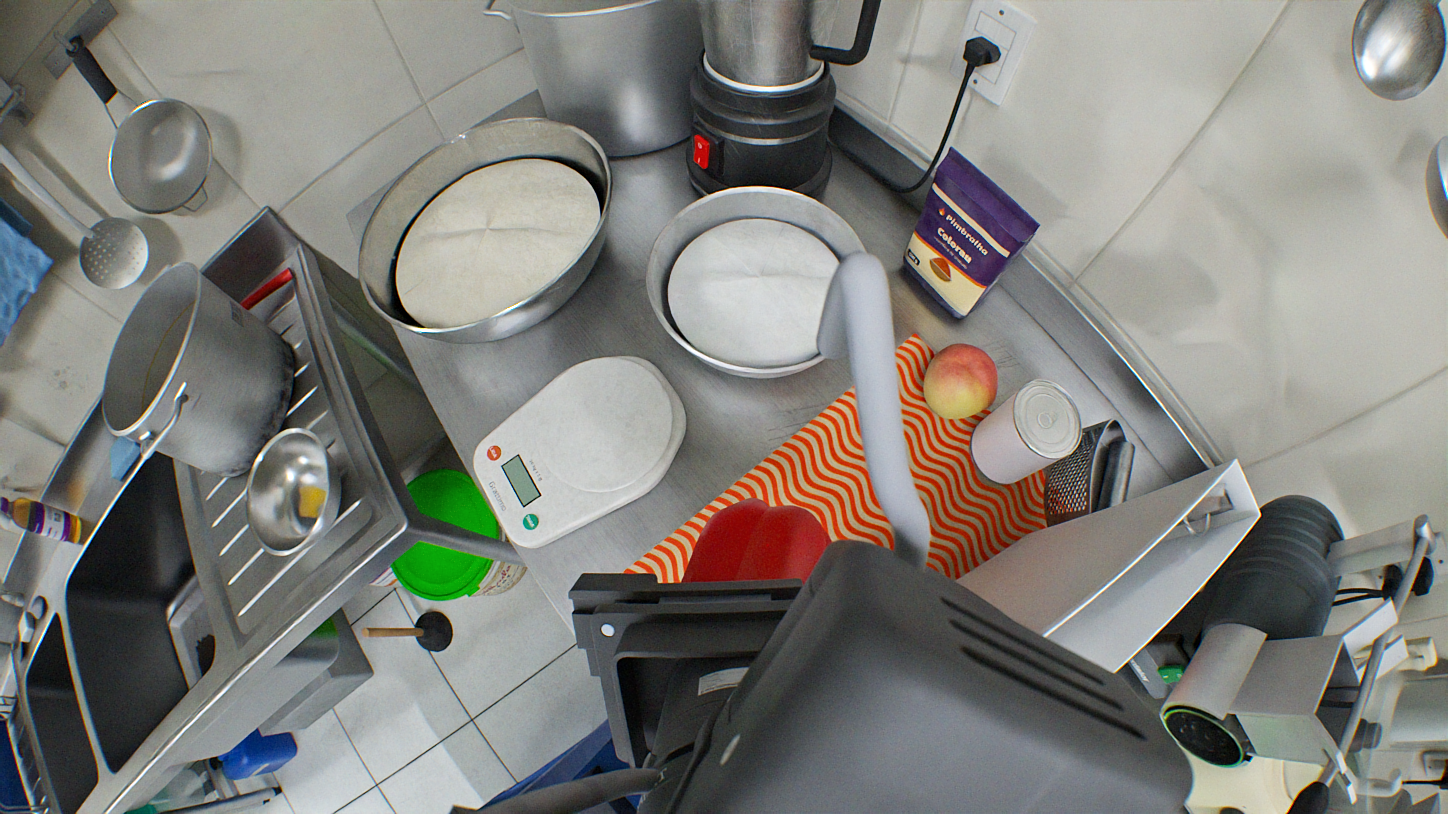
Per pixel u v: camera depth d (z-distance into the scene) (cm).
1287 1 15.0
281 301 66.2
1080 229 49.7
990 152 53.7
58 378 40.5
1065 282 56.4
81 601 50.7
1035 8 35.8
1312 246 25.3
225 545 52.4
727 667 14.5
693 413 57.1
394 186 56.8
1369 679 13.7
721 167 59.5
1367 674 14.1
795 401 57.4
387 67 59.5
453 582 105.9
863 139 65.7
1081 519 40.6
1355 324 23.9
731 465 55.1
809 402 57.4
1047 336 60.0
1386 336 20.9
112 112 29.0
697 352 50.2
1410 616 21.9
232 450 51.1
